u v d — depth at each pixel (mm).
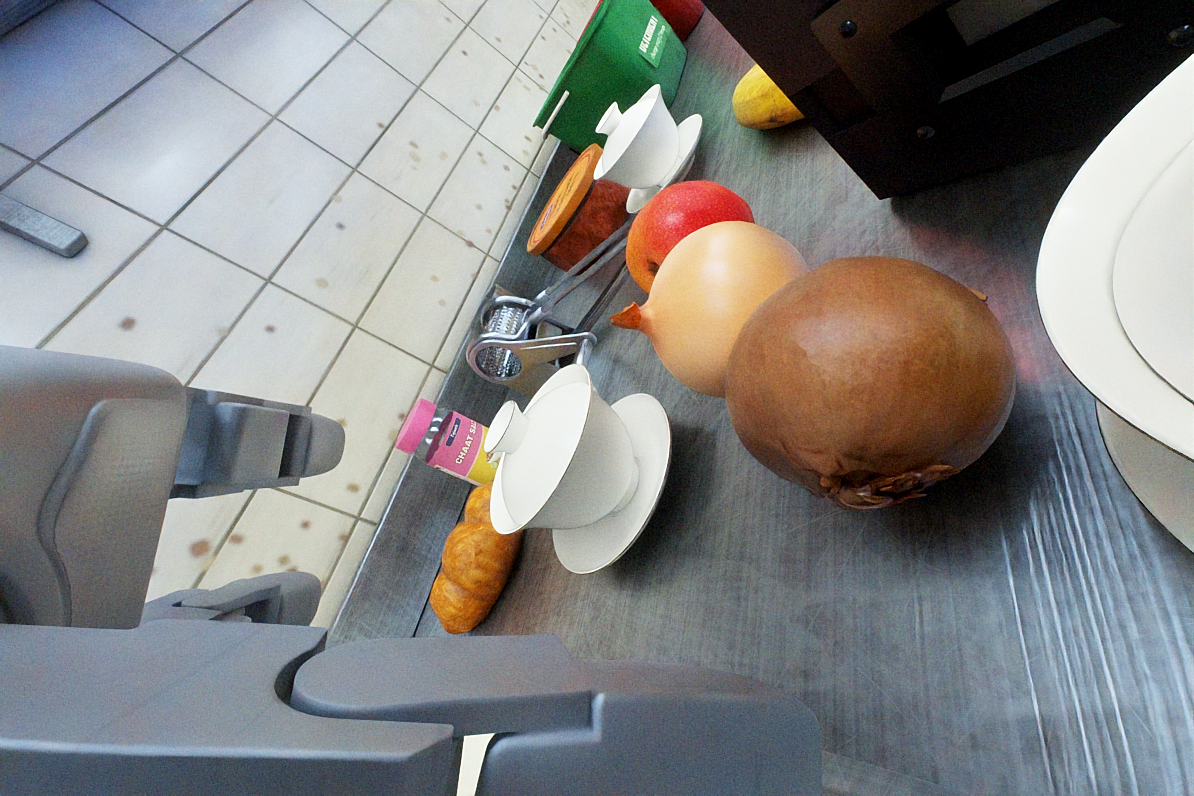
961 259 173
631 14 594
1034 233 156
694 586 207
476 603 343
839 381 111
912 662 129
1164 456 99
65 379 66
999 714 112
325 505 491
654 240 260
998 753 109
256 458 121
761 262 181
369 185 621
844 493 123
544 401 255
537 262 715
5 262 413
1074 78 135
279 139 572
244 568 440
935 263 182
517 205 752
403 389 571
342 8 675
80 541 67
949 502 140
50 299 421
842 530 163
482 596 346
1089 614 108
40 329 412
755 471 209
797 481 137
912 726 123
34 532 60
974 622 123
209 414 112
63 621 64
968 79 150
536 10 921
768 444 132
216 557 432
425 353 599
